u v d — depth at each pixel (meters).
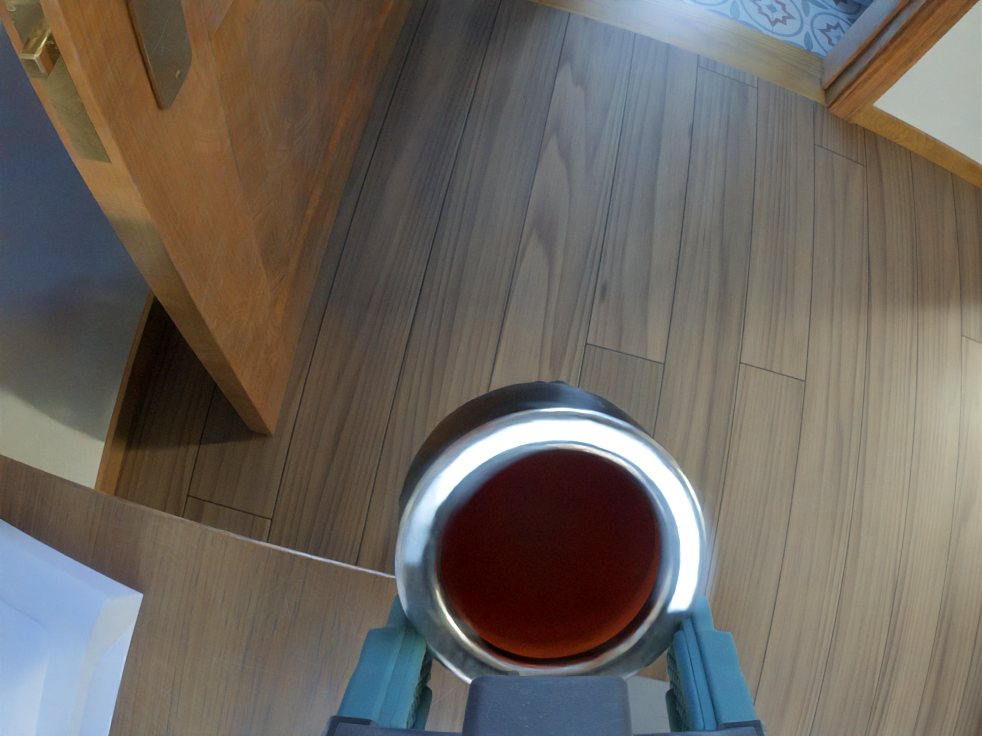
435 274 1.348
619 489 0.295
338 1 0.803
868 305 1.497
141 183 0.410
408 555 0.218
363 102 1.253
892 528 1.391
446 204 1.382
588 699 0.142
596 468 0.299
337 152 1.140
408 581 0.219
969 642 1.367
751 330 1.430
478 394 1.312
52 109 0.322
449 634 0.221
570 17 1.535
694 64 1.562
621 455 0.219
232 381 0.873
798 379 1.424
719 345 1.410
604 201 1.438
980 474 1.462
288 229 0.944
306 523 1.214
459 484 0.218
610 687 0.146
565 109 1.473
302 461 1.236
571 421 0.218
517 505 0.309
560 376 1.343
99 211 0.890
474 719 0.137
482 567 0.297
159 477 1.186
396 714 0.184
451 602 0.236
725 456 1.362
